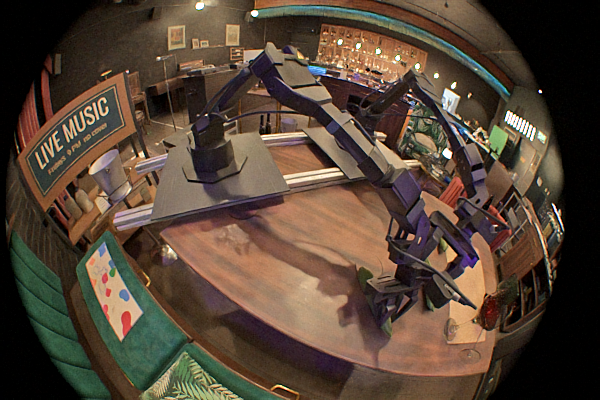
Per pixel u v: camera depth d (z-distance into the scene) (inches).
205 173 18.46
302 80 8.71
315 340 10.18
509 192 41.12
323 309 11.90
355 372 25.28
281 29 195.09
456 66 111.14
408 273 8.76
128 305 16.86
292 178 19.98
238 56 170.58
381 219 18.68
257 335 31.76
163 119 118.17
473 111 136.27
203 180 17.63
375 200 20.82
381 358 8.68
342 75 89.31
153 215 14.25
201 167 18.17
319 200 19.96
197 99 89.22
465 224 7.55
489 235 4.85
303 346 30.58
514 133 46.03
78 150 17.14
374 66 192.45
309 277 13.74
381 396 18.92
